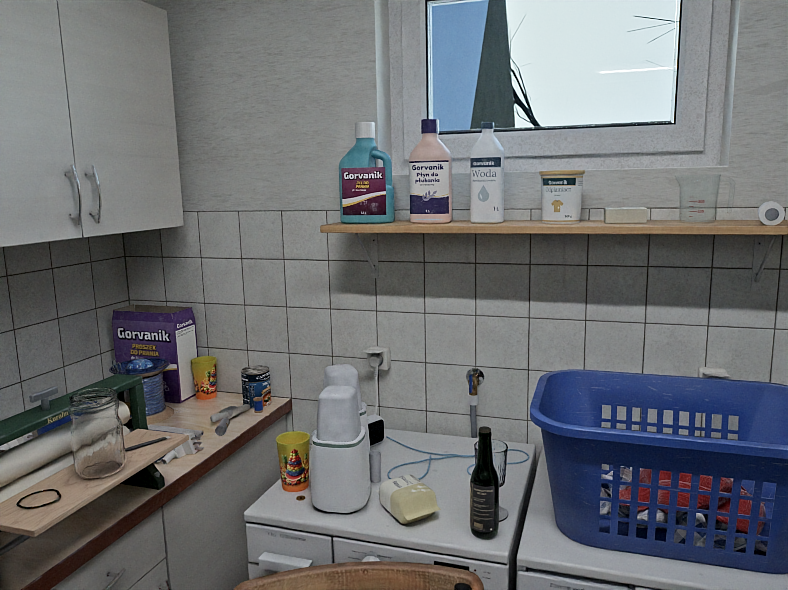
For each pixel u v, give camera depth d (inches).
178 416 74.57
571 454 47.85
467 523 53.67
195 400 79.99
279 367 79.75
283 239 76.42
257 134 75.00
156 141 70.49
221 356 82.16
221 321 81.21
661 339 65.03
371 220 66.45
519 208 67.13
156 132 70.44
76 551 47.38
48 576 44.97
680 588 45.38
